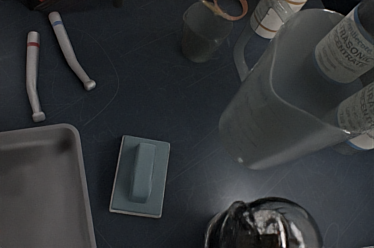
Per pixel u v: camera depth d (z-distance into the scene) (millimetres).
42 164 379
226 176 429
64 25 455
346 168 477
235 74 492
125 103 433
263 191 433
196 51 491
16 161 374
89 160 395
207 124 450
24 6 452
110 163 400
